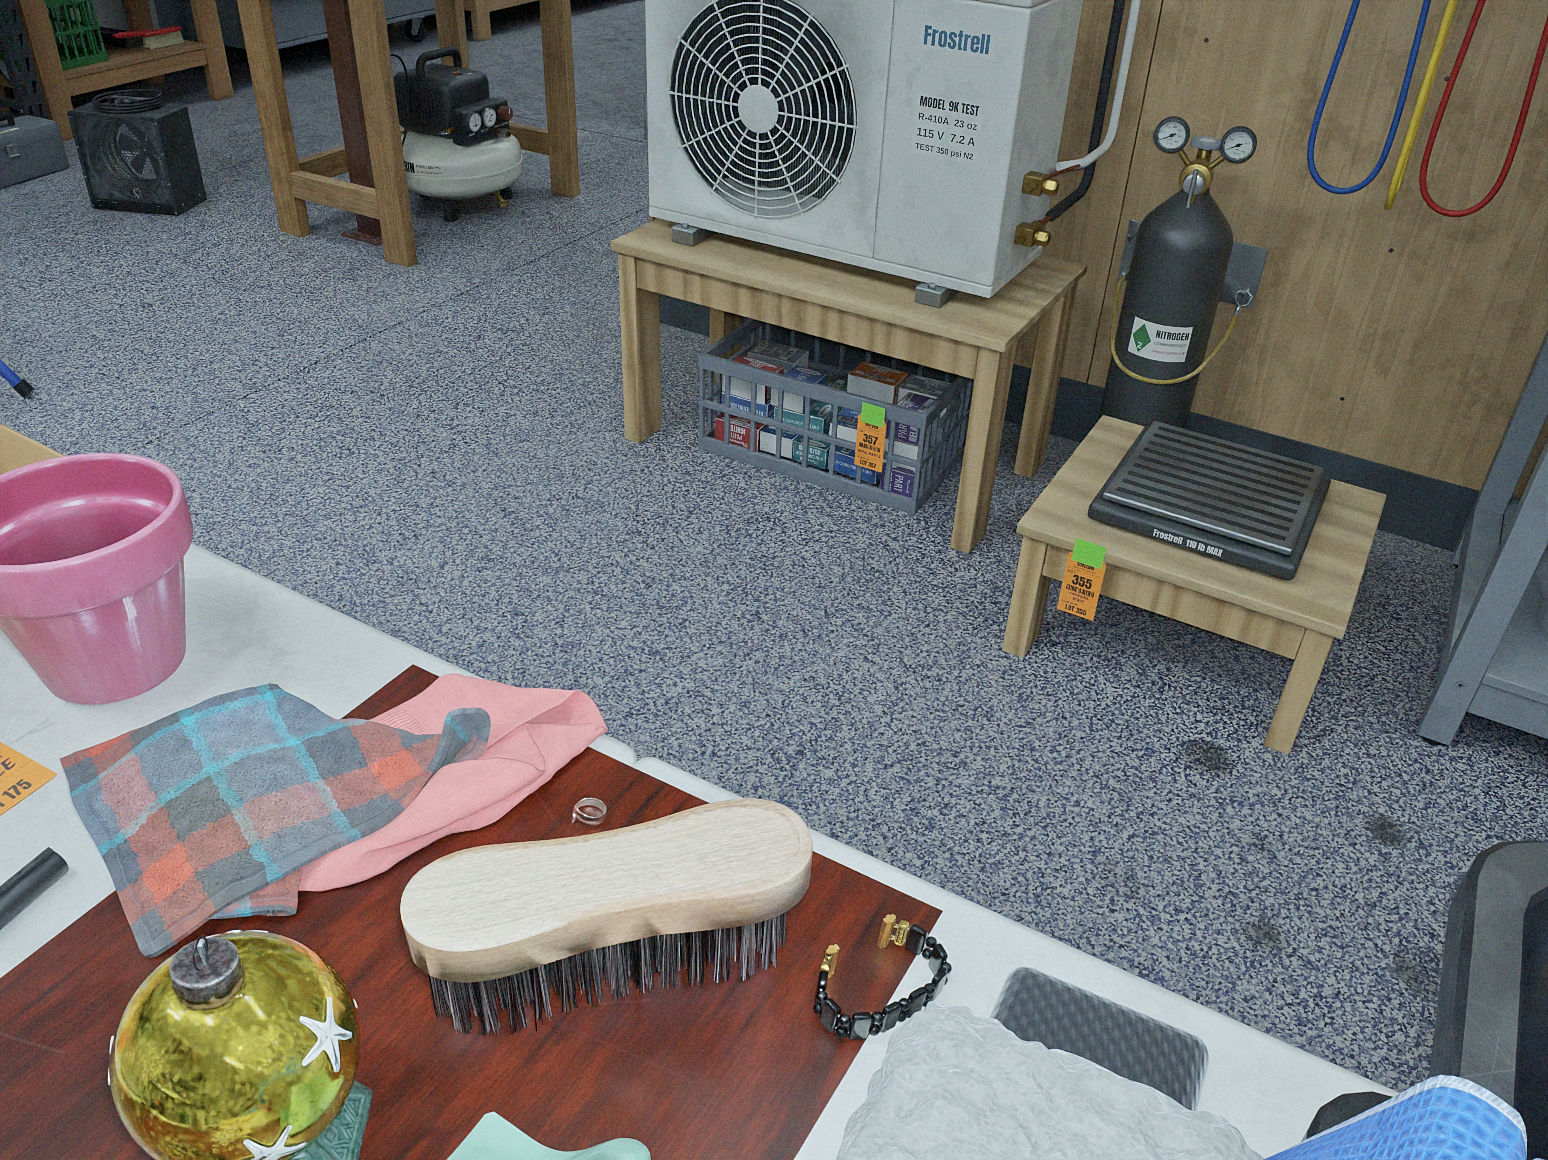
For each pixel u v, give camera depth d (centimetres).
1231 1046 60.5
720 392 255.8
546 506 236.8
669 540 228.5
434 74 354.3
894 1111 52.8
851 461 244.4
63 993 60.3
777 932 63.3
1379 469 234.5
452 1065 58.1
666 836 59.7
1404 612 217.8
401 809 69.3
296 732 73.0
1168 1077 56.6
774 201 241.0
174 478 77.4
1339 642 209.8
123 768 69.5
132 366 280.8
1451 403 222.0
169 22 496.8
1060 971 64.0
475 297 319.4
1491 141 198.2
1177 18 213.8
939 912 66.8
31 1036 58.2
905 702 193.2
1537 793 180.5
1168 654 205.5
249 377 277.8
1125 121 227.4
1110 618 213.3
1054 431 267.3
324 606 87.9
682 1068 58.4
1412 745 188.6
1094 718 191.5
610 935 56.9
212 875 64.3
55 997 60.1
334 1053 48.8
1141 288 221.6
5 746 74.5
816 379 248.6
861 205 212.5
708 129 240.2
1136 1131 51.7
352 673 81.7
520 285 327.0
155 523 73.0
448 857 58.2
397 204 325.0
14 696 78.5
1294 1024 146.5
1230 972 152.6
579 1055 58.8
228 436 255.2
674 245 233.0
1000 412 215.7
